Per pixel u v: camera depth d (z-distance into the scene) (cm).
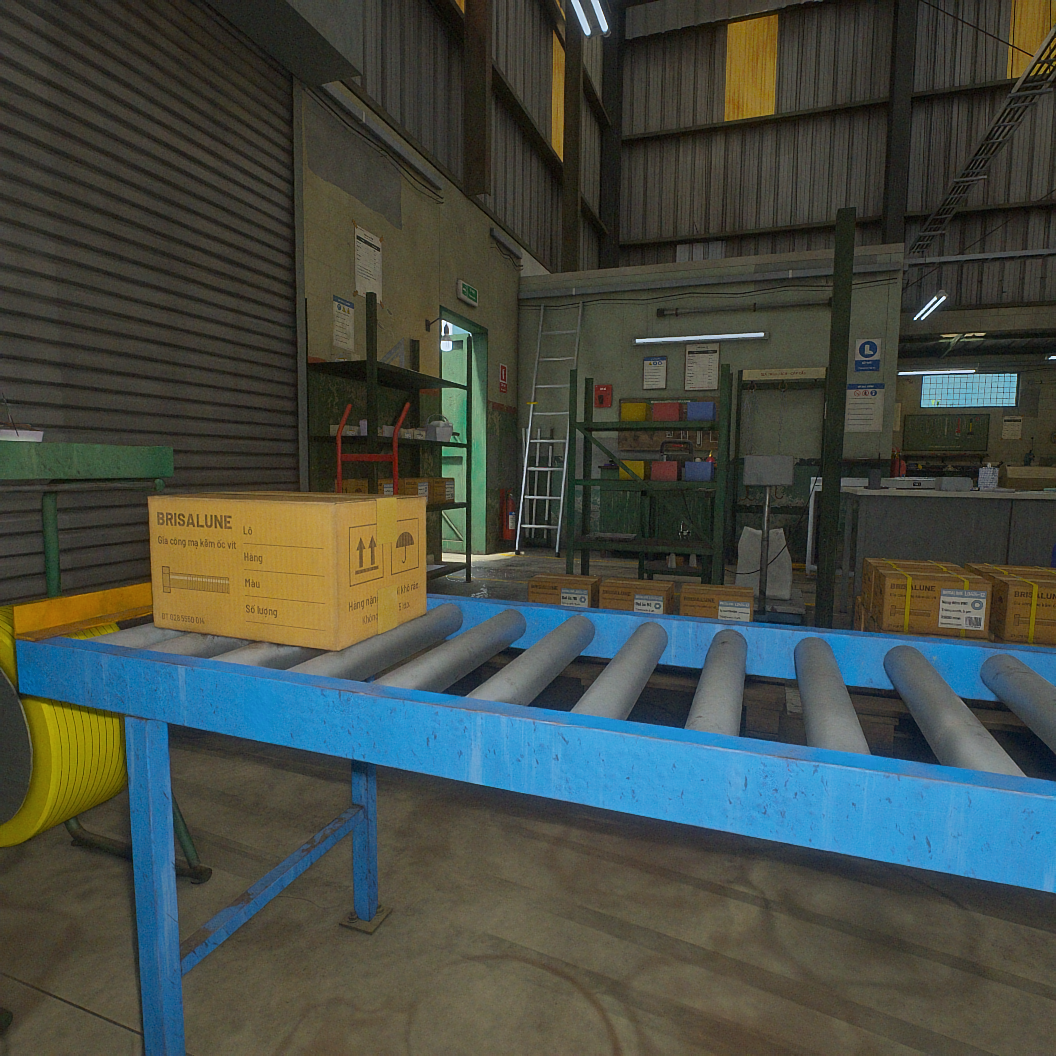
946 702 63.1
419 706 60.1
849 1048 93.9
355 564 80.0
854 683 86.9
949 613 204.7
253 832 147.9
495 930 117.7
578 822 154.2
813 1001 102.4
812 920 121.1
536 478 670.9
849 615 378.7
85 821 150.9
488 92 526.7
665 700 236.3
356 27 323.4
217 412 299.8
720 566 320.3
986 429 1190.0
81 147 234.6
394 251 443.7
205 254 290.7
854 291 560.6
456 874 133.8
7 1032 94.2
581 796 55.4
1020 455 1176.7
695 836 148.8
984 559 316.1
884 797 47.3
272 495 90.0
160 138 264.7
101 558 249.8
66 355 233.5
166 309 273.1
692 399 612.3
